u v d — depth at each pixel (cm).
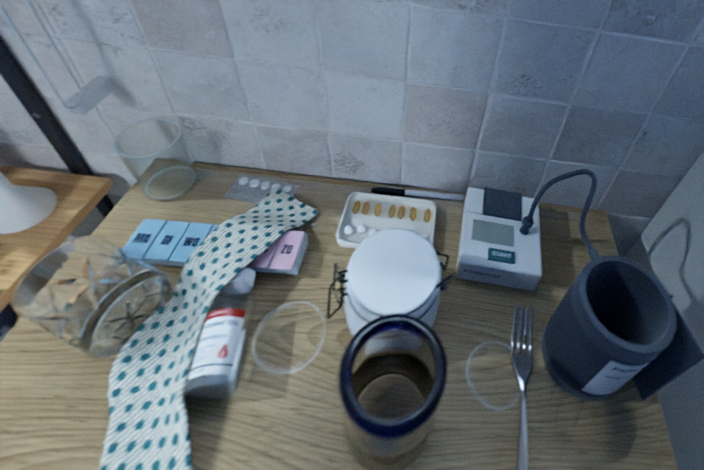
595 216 63.3
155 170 59.4
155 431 37.1
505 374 45.0
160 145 60.0
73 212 58.2
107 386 39.8
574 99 51.1
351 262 41.0
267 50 48.5
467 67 48.7
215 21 46.3
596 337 36.7
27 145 61.4
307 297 48.6
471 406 42.4
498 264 50.5
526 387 43.2
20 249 53.4
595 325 36.5
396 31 46.0
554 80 49.3
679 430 52.9
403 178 62.3
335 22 45.7
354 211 58.0
